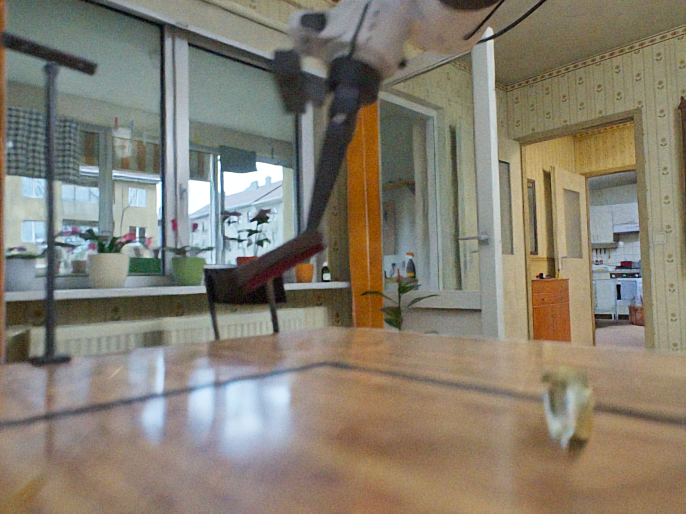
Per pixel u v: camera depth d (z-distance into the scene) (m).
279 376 0.739
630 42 3.507
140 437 0.461
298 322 2.380
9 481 0.364
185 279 1.995
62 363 0.917
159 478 0.363
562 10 3.059
